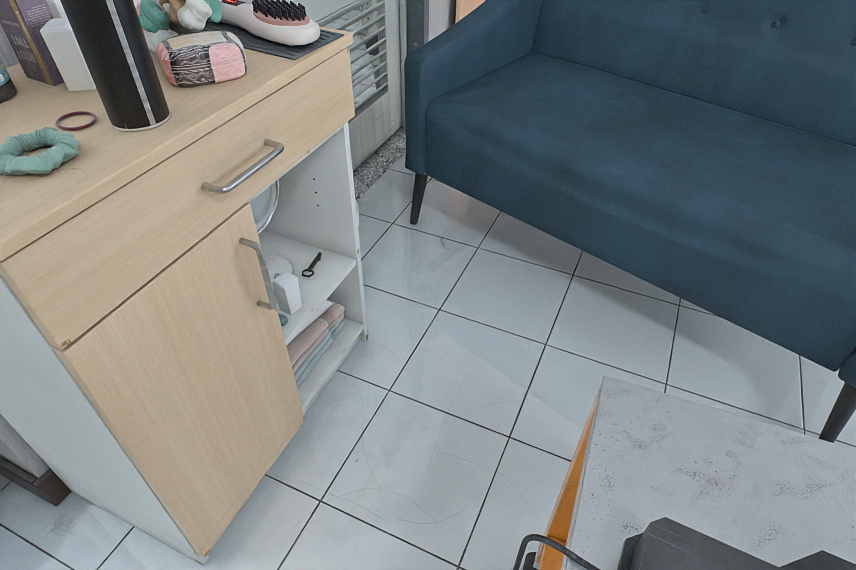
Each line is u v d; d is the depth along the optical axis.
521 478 1.132
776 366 1.359
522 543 0.509
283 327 1.057
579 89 1.475
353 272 1.244
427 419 1.234
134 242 0.618
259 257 0.791
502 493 1.108
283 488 1.110
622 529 0.495
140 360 0.679
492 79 1.530
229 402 0.885
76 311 0.575
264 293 0.885
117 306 0.628
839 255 0.981
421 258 1.652
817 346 1.053
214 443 0.880
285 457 1.161
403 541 1.035
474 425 1.224
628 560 0.466
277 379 1.005
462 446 1.185
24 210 0.512
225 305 0.802
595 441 0.561
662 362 1.364
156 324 0.686
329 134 0.924
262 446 1.027
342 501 1.092
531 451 1.178
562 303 1.515
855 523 0.501
